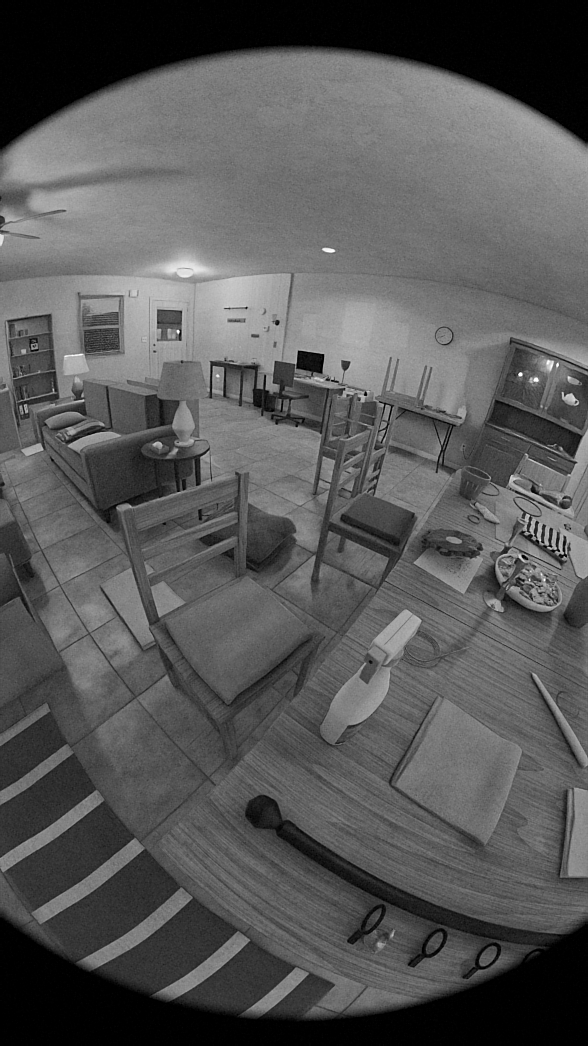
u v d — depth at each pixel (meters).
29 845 0.461
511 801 0.321
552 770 0.353
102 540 1.833
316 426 4.793
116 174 0.974
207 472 2.863
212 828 0.290
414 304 3.386
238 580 1.097
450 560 0.867
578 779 0.325
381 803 0.340
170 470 2.207
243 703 0.722
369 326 3.895
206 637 0.831
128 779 0.797
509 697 0.492
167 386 1.575
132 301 4.532
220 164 1.078
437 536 0.885
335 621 1.568
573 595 0.665
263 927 0.185
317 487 2.711
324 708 0.465
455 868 0.247
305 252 2.964
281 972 0.319
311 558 1.982
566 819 0.266
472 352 3.248
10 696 0.867
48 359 3.826
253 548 1.763
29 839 0.479
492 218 1.182
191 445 1.903
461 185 0.950
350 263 3.166
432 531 0.923
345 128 0.690
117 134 0.568
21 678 0.905
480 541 0.987
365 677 0.301
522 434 3.165
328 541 2.166
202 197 1.540
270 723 1.082
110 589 1.462
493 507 1.260
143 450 1.764
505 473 3.250
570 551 1.018
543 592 0.710
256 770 0.369
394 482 3.260
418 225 1.673
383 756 0.402
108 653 1.201
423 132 0.596
